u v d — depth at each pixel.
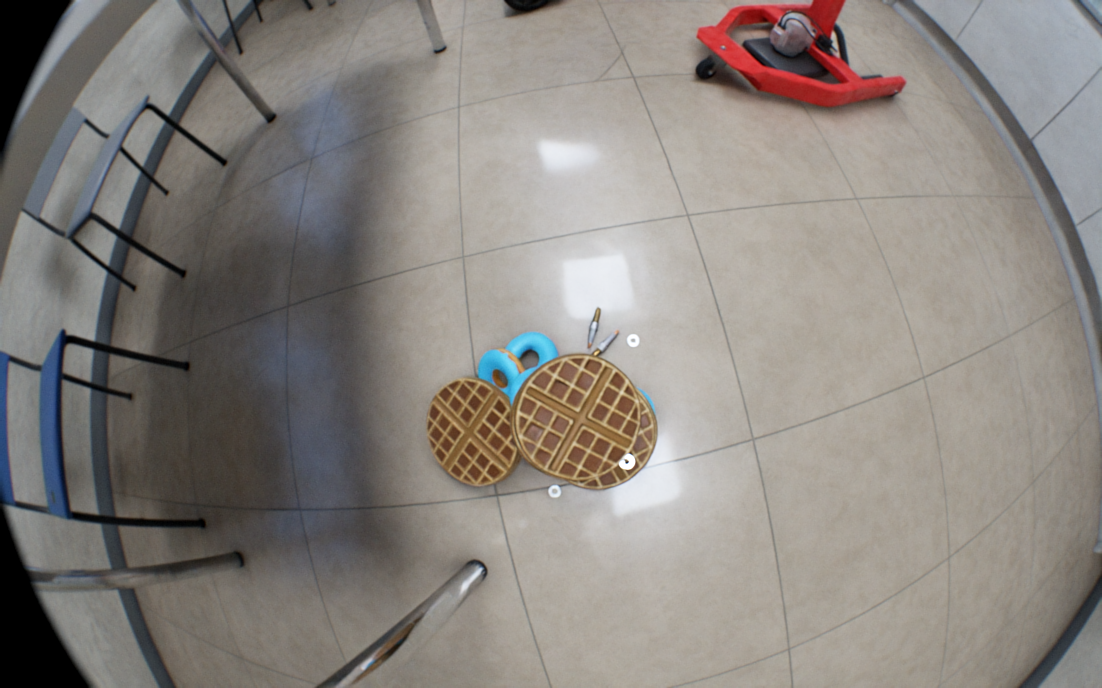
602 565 0.585
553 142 0.810
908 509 0.602
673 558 0.589
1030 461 0.612
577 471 0.514
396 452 0.627
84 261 0.474
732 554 0.590
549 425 0.508
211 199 0.794
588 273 0.724
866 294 0.726
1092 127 0.432
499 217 0.755
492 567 0.578
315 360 0.667
